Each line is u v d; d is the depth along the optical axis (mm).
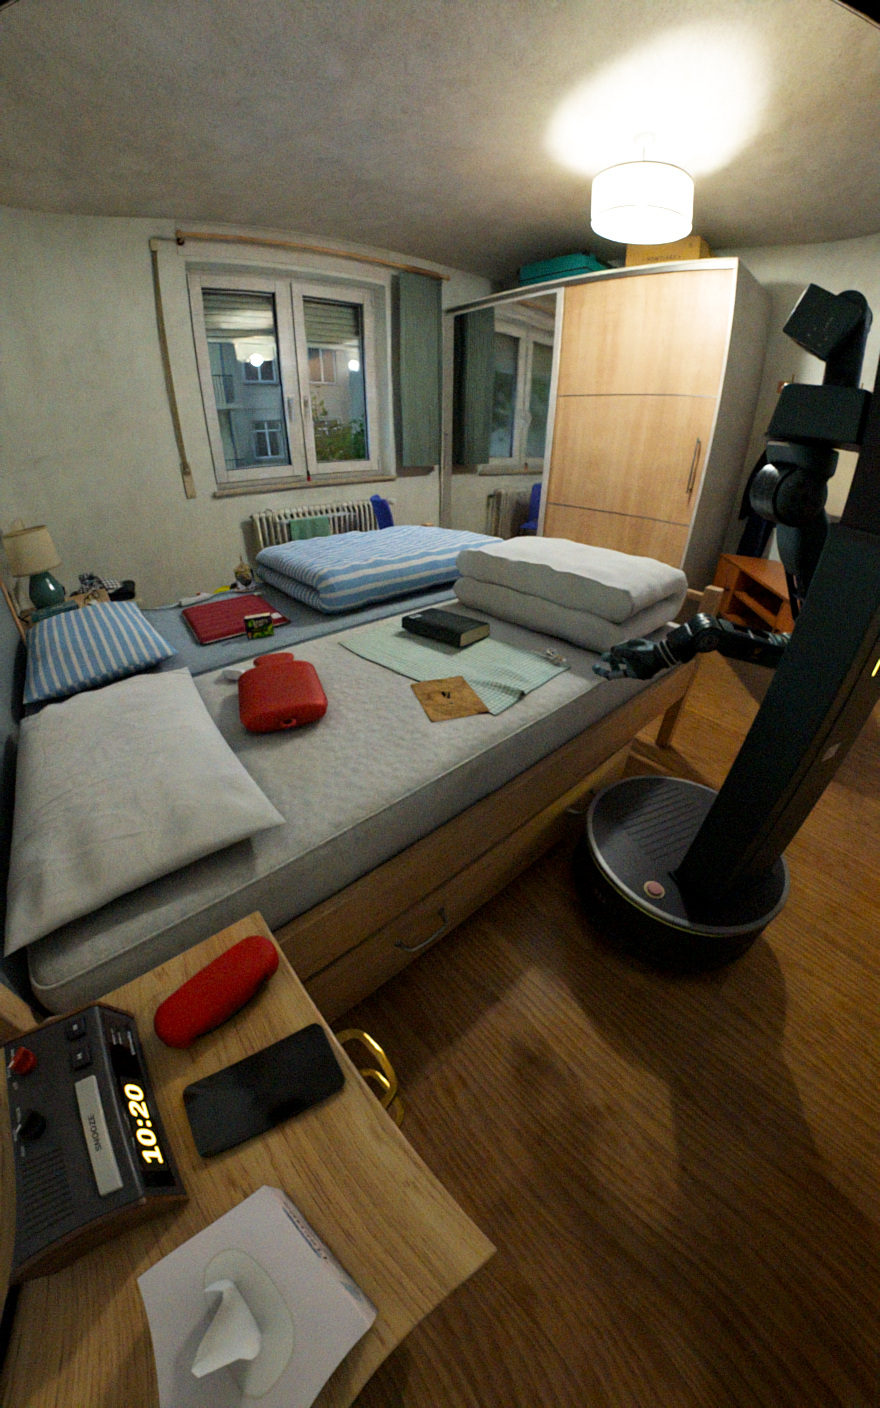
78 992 493
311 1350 174
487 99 1028
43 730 760
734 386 1967
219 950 493
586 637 1269
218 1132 329
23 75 875
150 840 594
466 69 918
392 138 1255
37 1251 201
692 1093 772
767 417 2260
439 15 789
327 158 1374
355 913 777
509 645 1316
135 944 537
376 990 997
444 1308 491
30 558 1545
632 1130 728
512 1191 655
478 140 1265
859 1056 758
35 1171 240
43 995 471
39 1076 306
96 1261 229
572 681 1131
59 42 818
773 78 890
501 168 1477
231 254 1980
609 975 1013
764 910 878
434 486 3668
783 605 1739
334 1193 300
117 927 546
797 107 953
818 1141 634
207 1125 333
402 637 1371
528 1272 534
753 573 2047
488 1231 598
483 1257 258
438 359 3022
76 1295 213
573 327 2331
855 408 454
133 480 2279
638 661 896
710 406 1991
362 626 1462
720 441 2103
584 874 1106
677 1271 503
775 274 1815
